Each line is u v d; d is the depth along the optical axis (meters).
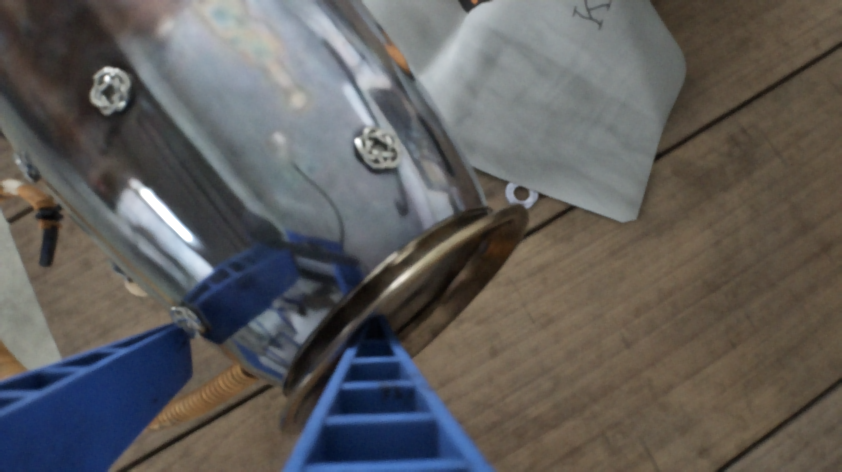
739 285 0.317
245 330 0.111
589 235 0.324
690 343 0.310
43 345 1.156
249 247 0.105
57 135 0.115
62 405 0.083
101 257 0.322
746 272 0.319
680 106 0.343
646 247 0.323
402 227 0.109
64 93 0.112
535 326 0.313
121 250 0.119
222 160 0.105
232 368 0.139
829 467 0.294
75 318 0.314
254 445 0.298
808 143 0.337
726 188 0.331
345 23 0.123
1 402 0.079
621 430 0.300
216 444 0.298
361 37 0.123
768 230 0.325
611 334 0.311
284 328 0.108
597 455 0.297
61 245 0.323
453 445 0.060
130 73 0.108
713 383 0.305
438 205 0.114
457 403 0.303
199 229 0.107
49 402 0.080
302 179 0.105
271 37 0.111
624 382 0.305
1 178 0.333
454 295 0.158
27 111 0.118
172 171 0.107
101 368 0.094
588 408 0.302
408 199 0.110
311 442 0.060
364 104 0.113
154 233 0.111
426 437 0.067
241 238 0.105
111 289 0.317
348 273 0.106
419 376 0.082
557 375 0.306
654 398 0.303
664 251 0.322
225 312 0.111
